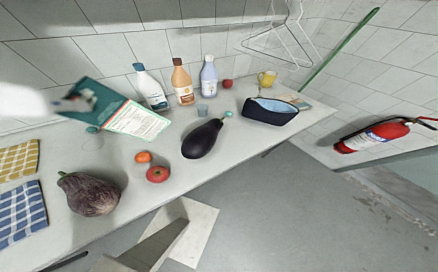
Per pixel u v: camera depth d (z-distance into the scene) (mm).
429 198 1033
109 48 445
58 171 418
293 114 492
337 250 959
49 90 460
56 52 394
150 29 455
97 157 455
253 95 744
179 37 519
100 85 200
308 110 671
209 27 541
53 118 542
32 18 327
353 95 903
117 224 334
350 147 969
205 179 418
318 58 932
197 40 561
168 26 473
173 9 441
